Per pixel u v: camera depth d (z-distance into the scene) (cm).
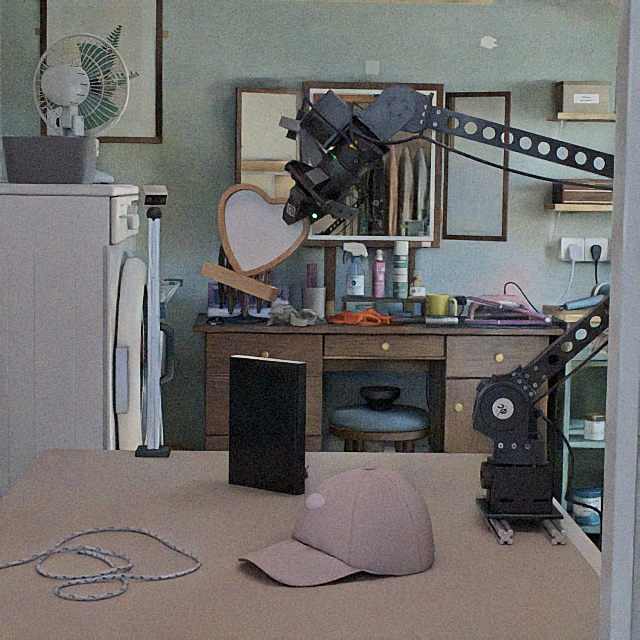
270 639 159.2
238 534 206.5
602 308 209.7
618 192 78.7
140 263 307.1
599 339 333.0
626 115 77.1
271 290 212.4
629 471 78.7
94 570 186.4
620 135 78.4
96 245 280.2
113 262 285.3
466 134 209.1
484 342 480.0
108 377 282.6
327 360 519.6
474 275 524.7
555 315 501.3
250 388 237.1
